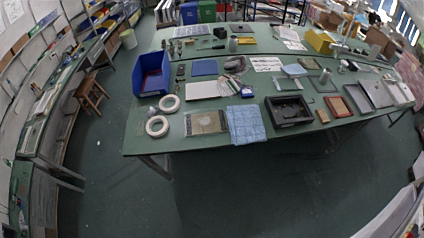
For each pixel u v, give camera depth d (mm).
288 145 1523
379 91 899
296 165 1397
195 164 1449
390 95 880
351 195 1131
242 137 713
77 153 1486
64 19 1315
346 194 1150
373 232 642
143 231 1076
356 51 1222
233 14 3061
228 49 1150
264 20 2805
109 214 1130
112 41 2539
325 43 1083
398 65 1942
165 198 1265
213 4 2667
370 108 807
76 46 1629
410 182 915
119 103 1916
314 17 3484
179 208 1217
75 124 1743
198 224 1139
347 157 1381
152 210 1196
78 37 1815
